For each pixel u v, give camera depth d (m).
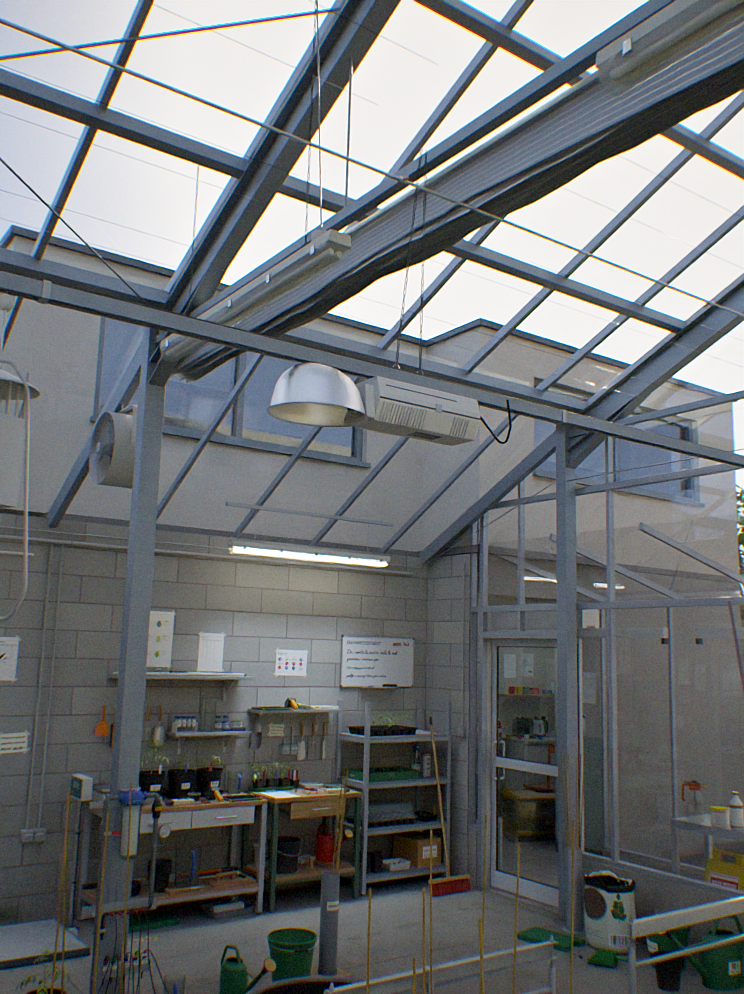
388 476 8.720
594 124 2.712
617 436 3.626
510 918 6.719
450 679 8.149
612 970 5.657
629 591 9.335
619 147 2.788
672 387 10.173
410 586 8.461
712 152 5.010
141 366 5.301
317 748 7.683
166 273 7.580
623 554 9.346
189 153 4.314
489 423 8.471
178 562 7.165
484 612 7.939
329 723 7.780
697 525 10.132
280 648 7.594
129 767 4.887
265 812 6.768
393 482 8.746
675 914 4.691
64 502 6.377
